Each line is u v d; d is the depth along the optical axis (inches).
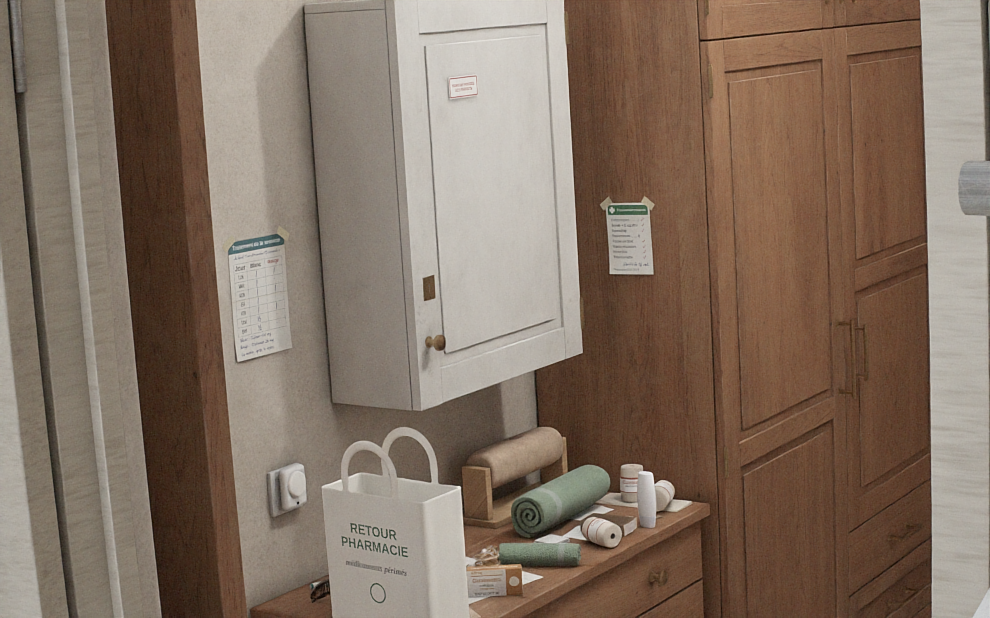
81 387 65.30
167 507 82.50
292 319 133.37
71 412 64.96
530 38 141.67
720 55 146.13
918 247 182.07
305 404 135.02
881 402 176.51
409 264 130.85
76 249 64.68
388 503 122.26
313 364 135.54
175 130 78.12
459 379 136.17
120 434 66.30
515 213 141.20
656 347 152.02
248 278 129.25
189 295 79.34
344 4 130.04
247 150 128.50
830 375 166.86
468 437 152.04
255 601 131.50
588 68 150.99
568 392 157.79
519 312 142.33
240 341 128.86
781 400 158.38
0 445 63.00
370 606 124.94
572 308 148.31
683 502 150.80
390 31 128.21
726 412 149.92
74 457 65.17
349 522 124.71
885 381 177.05
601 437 156.67
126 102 79.52
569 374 157.40
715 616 153.31
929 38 43.90
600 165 151.99
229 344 128.04
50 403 64.39
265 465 131.74
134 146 79.70
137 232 80.50
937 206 44.56
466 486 148.10
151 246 80.15
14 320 62.21
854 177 168.76
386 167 130.45
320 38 131.81
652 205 149.80
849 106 167.53
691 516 148.04
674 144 147.70
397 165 129.92
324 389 136.71
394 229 131.02
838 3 164.04
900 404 180.50
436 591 122.19
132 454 69.69
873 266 173.00
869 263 172.87
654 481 154.42
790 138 157.35
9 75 61.61
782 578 160.56
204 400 80.07
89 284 64.70
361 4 129.18
